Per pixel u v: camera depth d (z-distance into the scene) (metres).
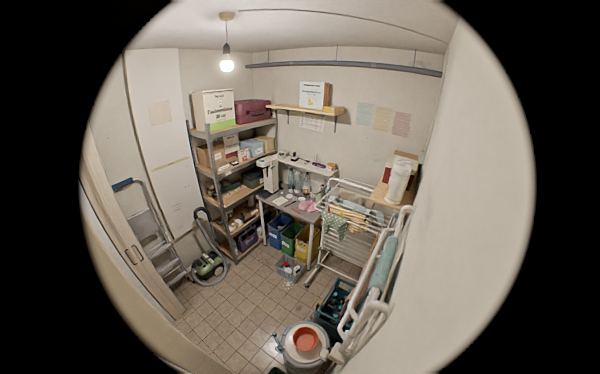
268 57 1.816
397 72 1.337
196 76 1.547
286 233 2.533
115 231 0.943
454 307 0.140
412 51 1.203
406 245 0.678
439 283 0.207
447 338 0.121
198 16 0.680
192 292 1.880
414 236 0.572
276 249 2.609
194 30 0.886
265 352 1.433
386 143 1.636
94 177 0.759
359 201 1.669
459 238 0.202
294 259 2.284
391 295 0.524
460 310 0.126
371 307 0.441
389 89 1.431
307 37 1.240
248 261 2.386
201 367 0.518
